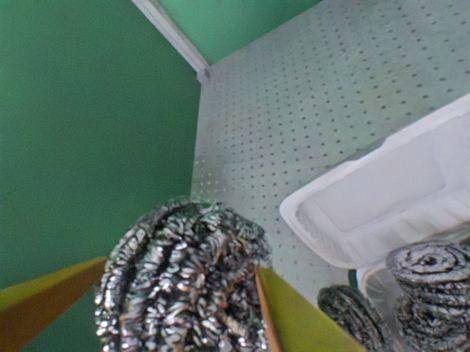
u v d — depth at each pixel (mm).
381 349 235
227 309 83
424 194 250
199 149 654
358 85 414
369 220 276
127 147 467
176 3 615
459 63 326
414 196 252
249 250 77
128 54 533
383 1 447
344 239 294
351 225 281
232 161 548
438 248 221
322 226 278
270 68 589
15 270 282
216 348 61
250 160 512
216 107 680
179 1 609
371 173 231
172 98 634
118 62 502
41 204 321
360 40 447
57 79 381
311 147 427
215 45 720
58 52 394
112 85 473
